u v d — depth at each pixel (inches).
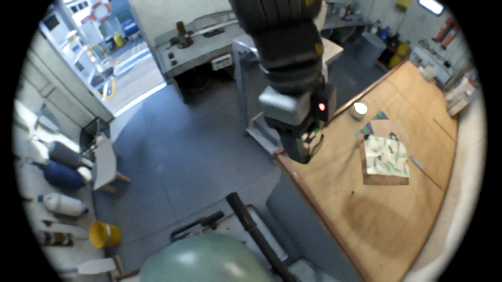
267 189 50.90
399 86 23.60
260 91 71.70
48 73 28.05
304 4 3.58
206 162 56.11
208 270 7.56
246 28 4.42
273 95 6.67
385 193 14.24
